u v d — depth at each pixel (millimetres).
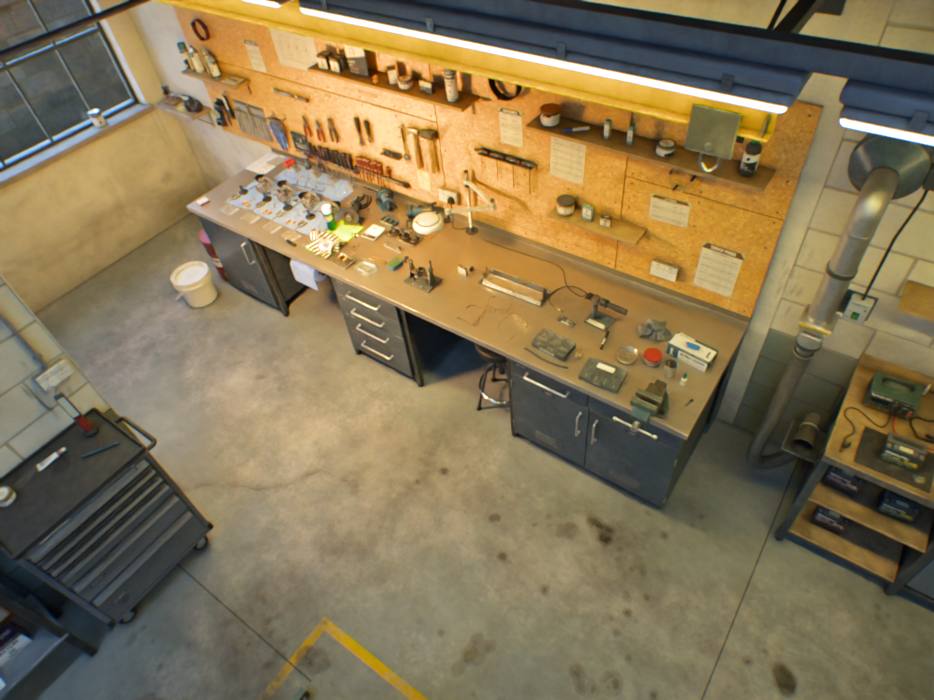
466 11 1607
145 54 5262
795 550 3434
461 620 3315
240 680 3196
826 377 3356
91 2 4874
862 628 3140
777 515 3579
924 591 3056
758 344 3479
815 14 2325
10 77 4657
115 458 2997
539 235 3881
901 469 2739
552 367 3294
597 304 3424
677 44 1353
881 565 3198
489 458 3986
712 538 3516
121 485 2951
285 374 4613
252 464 4093
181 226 6031
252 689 3163
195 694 3167
